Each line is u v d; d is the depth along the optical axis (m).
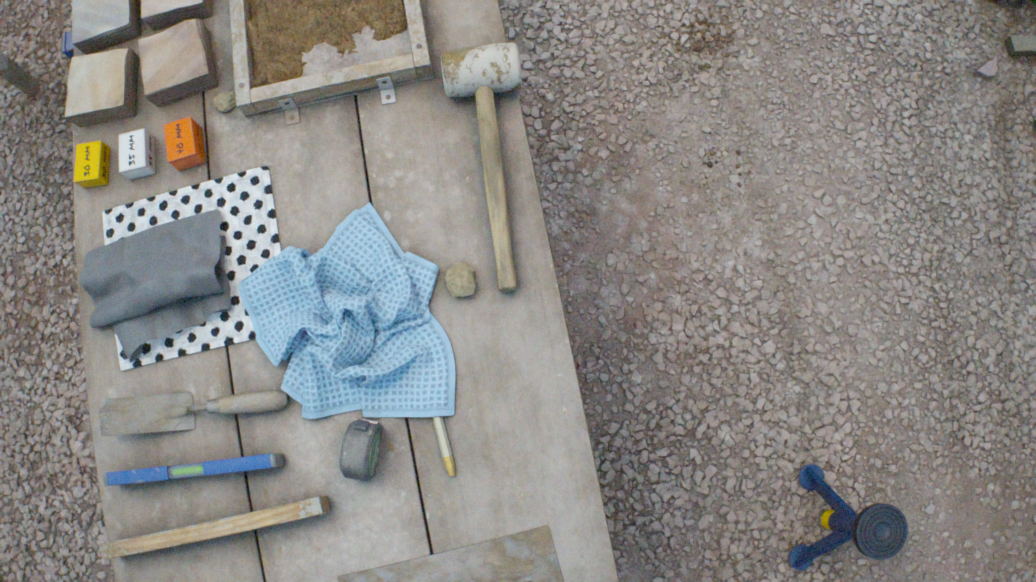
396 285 1.014
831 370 1.791
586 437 0.997
